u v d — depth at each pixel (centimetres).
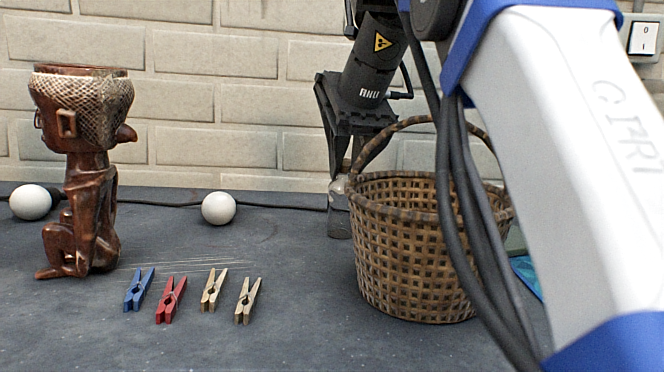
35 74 46.4
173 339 42.2
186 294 49.5
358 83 58.7
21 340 41.3
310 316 46.8
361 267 49.1
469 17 25.4
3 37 78.4
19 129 81.5
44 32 78.3
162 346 41.2
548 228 19.9
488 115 25.1
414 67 83.2
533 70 21.6
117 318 44.9
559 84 20.7
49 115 46.8
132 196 78.2
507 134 23.3
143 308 46.6
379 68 57.0
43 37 78.5
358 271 50.3
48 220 66.6
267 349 41.5
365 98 59.7
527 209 21.5
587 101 20.1
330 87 61.6
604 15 23.7
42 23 78.1
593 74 21.0
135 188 82.3
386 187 56.7
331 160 65.2
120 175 84.2
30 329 42.8
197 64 80.8
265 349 41.4
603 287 16.5
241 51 80.8
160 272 53.8
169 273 53.7
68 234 49.9
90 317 44.9
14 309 45.7
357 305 49.3
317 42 81.4
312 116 84.0
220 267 55.7
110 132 49.1
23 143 82.0
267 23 80.0
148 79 81.0
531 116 21.4
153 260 56.5
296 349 41.7
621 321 14.9
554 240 19.5
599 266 16.9
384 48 55.3
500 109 24.0
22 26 78.0
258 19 79.8
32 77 46.5
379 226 44.7
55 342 41.2
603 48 22.2
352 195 46.9
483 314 20.1
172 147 83.6
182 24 79.5
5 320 43.9
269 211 75.1
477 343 44.4
